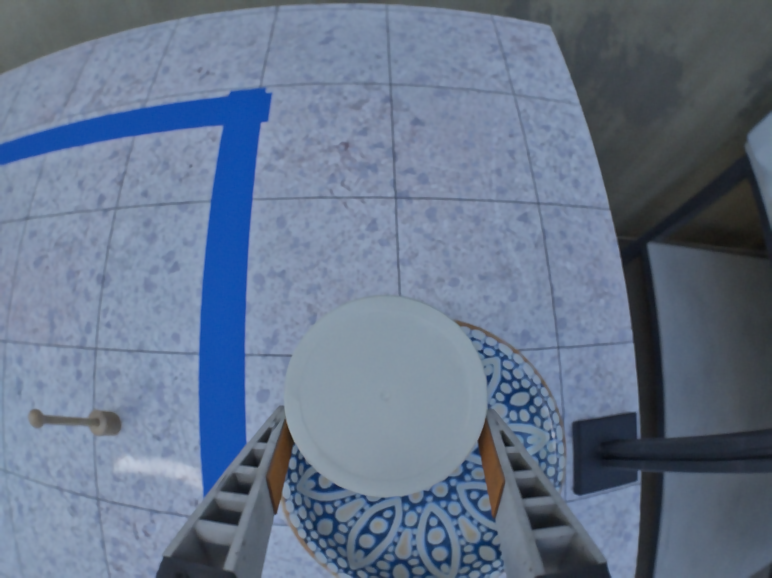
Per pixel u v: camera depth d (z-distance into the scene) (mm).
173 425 292
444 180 369
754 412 981
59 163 344
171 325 313
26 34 435
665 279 1069
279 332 320
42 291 307
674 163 903
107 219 332
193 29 405
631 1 483
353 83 392
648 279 1100
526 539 102
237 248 335
